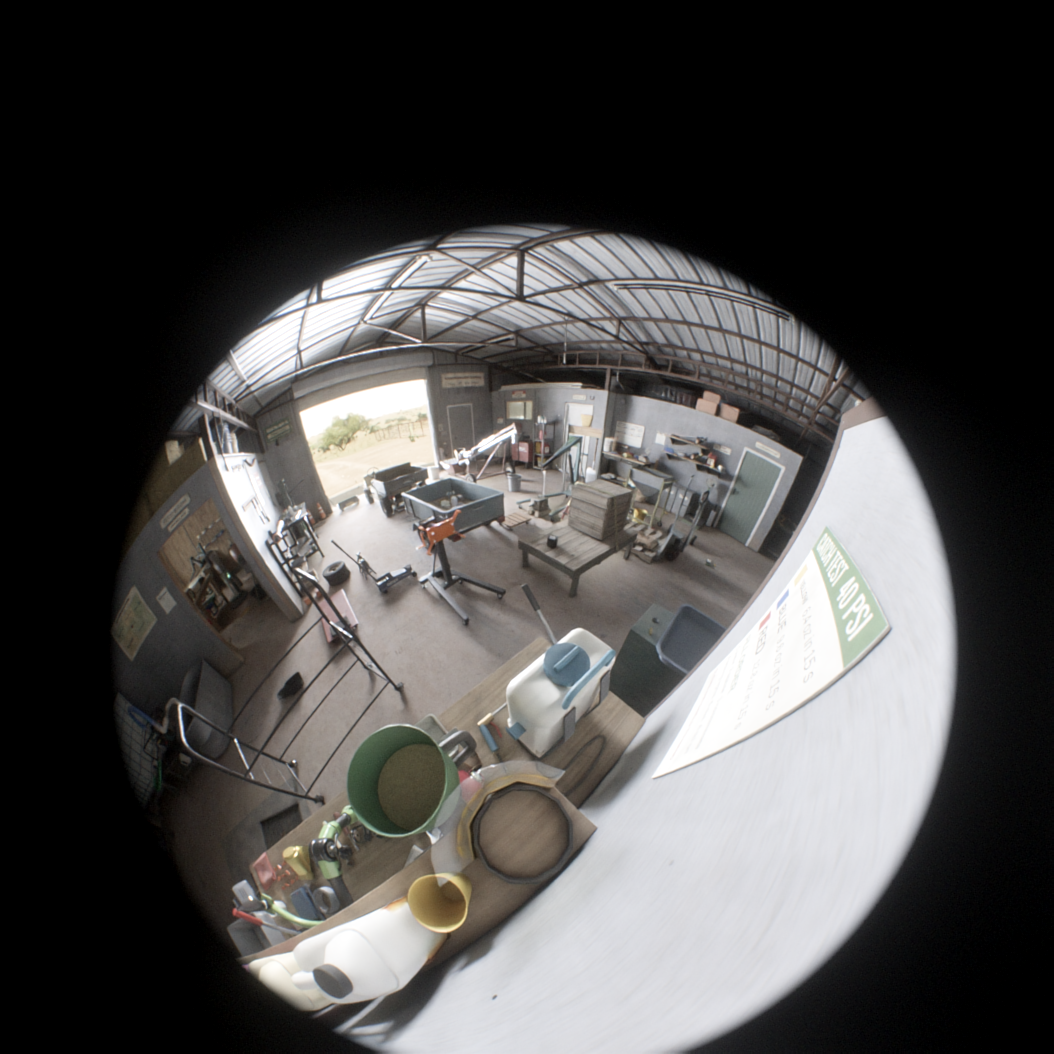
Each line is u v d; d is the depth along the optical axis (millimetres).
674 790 264
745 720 207
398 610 2663
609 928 127
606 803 524
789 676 165
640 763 545
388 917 205
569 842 382
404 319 1912
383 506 4320
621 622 2598
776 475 2845
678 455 3967
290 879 485
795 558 293
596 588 2934
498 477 5830
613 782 653
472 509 2872
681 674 1016
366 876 591
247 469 1673
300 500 4236
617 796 491
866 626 75
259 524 1946
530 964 134
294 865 473
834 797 55
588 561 2562
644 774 444
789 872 51
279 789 1014
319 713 1855
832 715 88
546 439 5681
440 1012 79
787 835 70
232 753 1422
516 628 2512
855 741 59
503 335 3091
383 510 4368
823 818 54
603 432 3551
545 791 458
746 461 3164
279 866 497
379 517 4436
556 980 93
